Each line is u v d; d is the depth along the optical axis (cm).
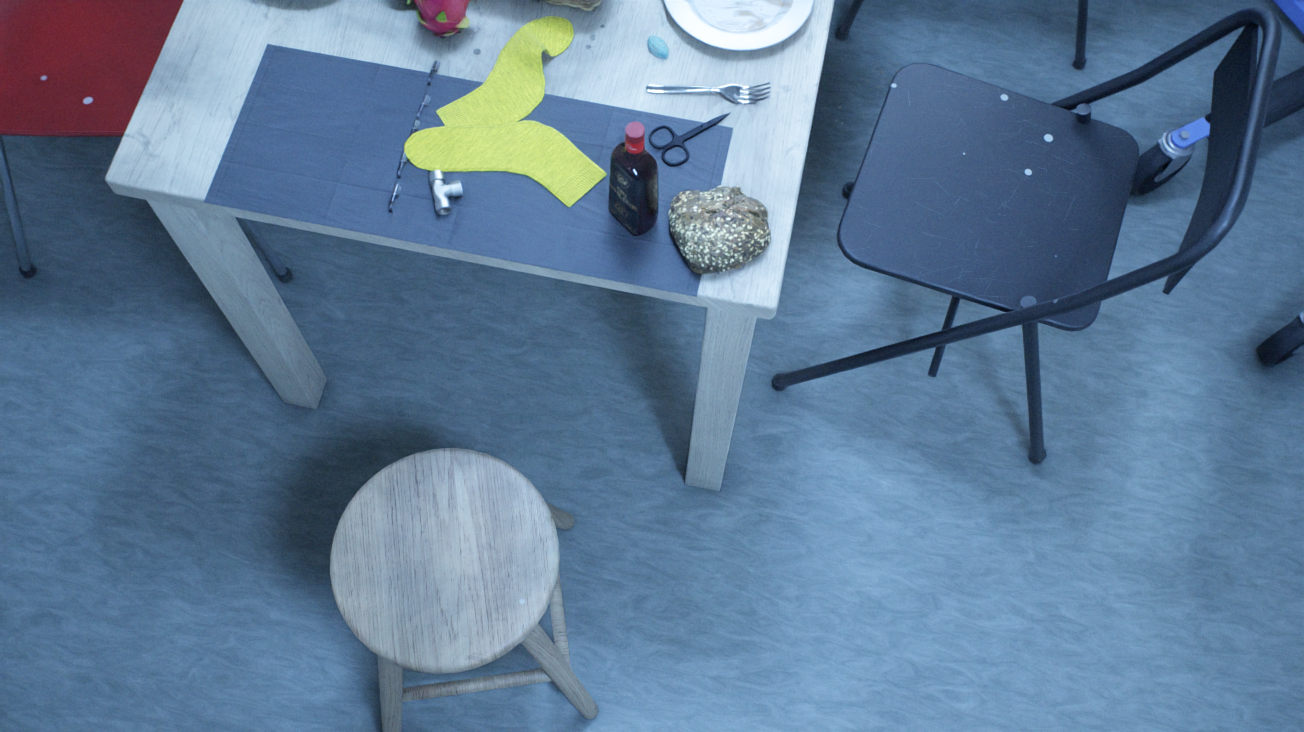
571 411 216.9
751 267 143.8
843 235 179.2
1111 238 179.5
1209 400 219.0
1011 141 185.7
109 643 200.3
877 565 206.8
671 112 151.9
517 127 150.5
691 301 144.1
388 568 160.3
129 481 211.0
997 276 176.9
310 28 156.3
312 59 154.4
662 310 224.6
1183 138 222.4
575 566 206.2
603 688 198.5
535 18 157.2
